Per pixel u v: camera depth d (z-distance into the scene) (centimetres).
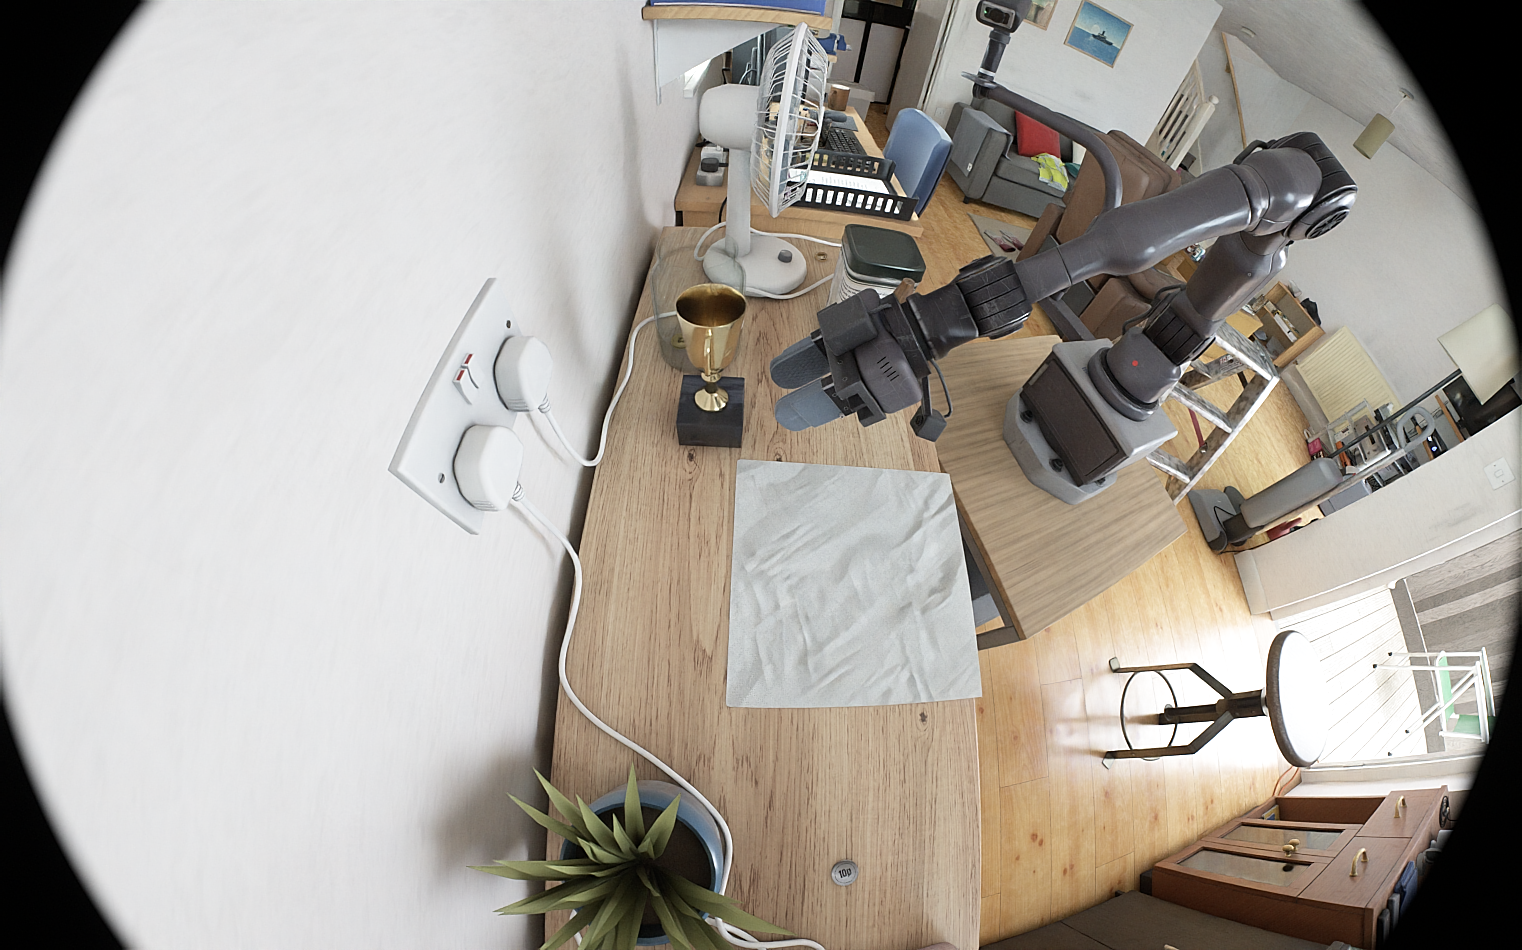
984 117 218.3
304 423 11.3
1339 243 149.5
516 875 16.4
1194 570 131.5
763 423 48.6
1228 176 14.4
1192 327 34.9
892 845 29.2
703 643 36.9
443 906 15.3
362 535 14.7
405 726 16.3
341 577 13.4
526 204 25.7
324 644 12.1
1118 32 159.5
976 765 32.6
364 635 14.5
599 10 27.2
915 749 33.4
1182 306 34.3
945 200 255.6
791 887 27.3
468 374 20.8
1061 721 104.1
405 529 17.8
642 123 50.5
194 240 5.6
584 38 26.5
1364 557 72.7
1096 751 99.1
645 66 45.6
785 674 36.0
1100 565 56.7
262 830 7.1
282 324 9.6
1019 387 73.2
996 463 64.1
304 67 6.7
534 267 29.0
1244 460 168.5
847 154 92.7
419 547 18.9
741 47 112.3
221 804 5.9
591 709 33.3
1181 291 35.0
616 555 40.1
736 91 37.9
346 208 11.1
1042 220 181.4
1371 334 139.3
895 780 32.0
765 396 50.5
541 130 24.8
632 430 46.9
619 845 18.3
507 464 23.0
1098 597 124.1
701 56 49.3
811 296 60.4
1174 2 122.2
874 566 41.3
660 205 71.7
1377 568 66.7
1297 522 126.3
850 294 47.5
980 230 236.7
